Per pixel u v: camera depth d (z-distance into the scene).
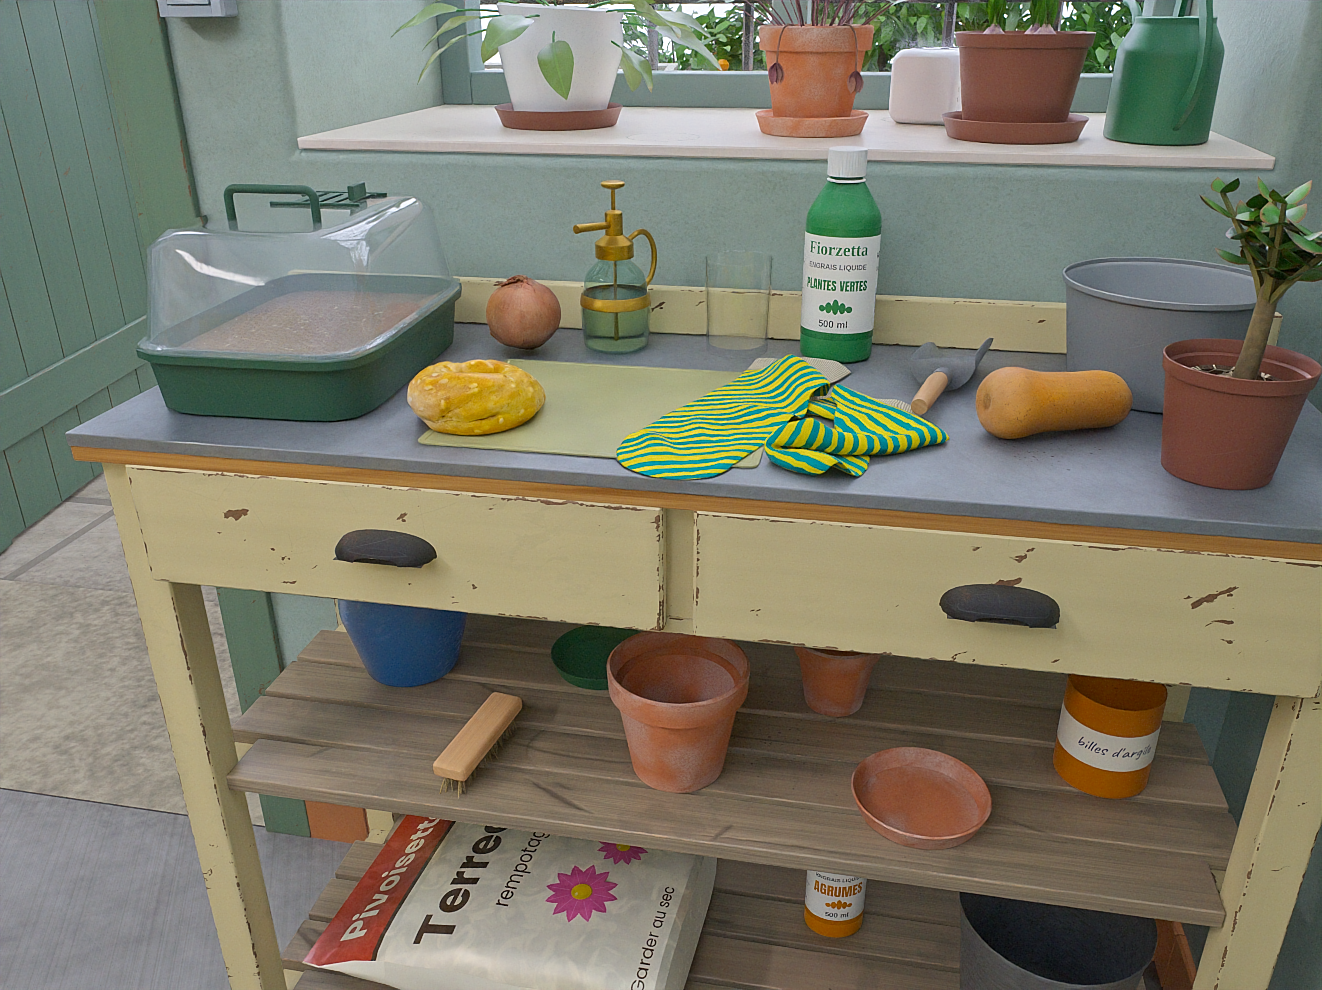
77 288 2.737
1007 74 1.076
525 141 1.136
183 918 1.473
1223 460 0.769
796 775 1.071
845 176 0.990
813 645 0.838
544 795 1.046
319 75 1.214
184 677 1.009
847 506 0.784
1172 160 1.016
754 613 0.837
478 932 1.181
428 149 1.151
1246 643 0.767
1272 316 0.757
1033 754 1.100
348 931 1.248
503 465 0.827
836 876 1.267
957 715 1.160
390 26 1.375
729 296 1.122
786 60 1.136
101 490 2.783
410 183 1.170
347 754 1.104
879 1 1.500
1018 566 0.777
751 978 1.258
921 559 0.789
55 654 2.073
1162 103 1.060
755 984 1.250
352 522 0.875
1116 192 1.036
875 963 1.277
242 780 1.072
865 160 0.991
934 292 1.109
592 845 1.286
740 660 1.054
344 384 0.898
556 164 1.132
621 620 0.864
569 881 1.233
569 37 1.183
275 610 1.457
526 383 0.899
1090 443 0.863
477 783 1.062
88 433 0.893
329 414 0.906
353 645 1.292
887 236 1.095
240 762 1.093
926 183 1.066
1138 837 0.990
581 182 1.133
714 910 1.352
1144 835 0.992
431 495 0.849
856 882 1.275
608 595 0.856
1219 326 0.874
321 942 1.240
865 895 1.374
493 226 1.172
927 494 0.775
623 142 1.124
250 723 1.153
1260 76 1.061
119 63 1.165
